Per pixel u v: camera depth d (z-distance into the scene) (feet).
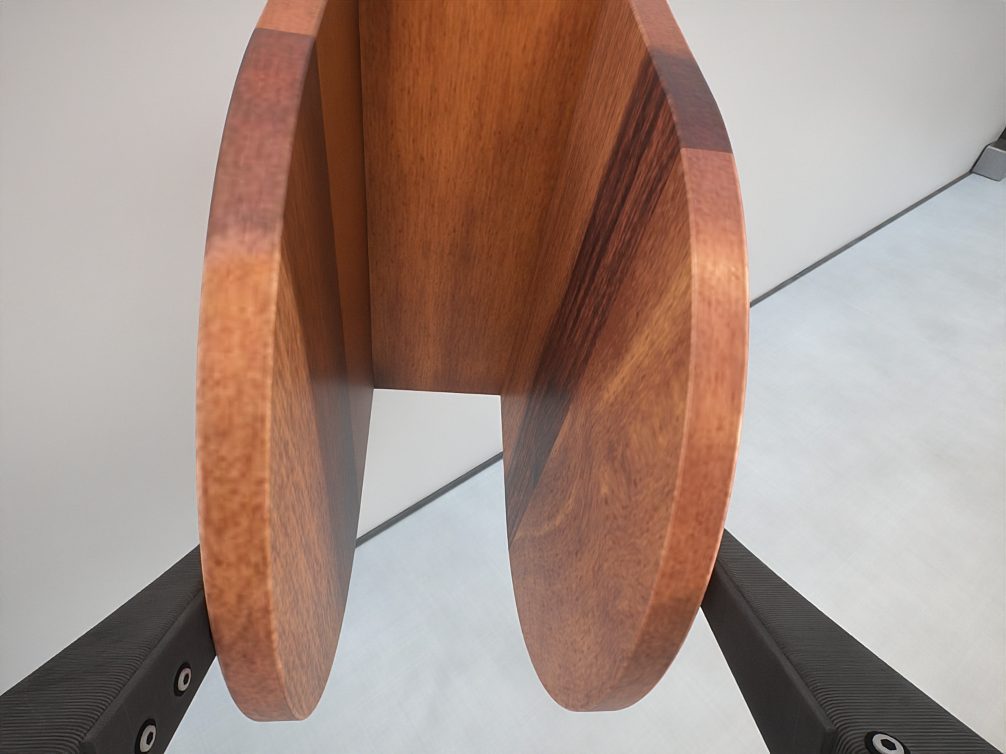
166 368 0.786
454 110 0.457
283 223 0.221
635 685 0.310
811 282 2.018
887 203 2.194
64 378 0.712
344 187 0.378
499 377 0.741
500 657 1.144
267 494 0.224
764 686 0.226
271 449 0.223
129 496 0.871
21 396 0.694
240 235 0.216
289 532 0.267
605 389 0.346
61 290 0.654
